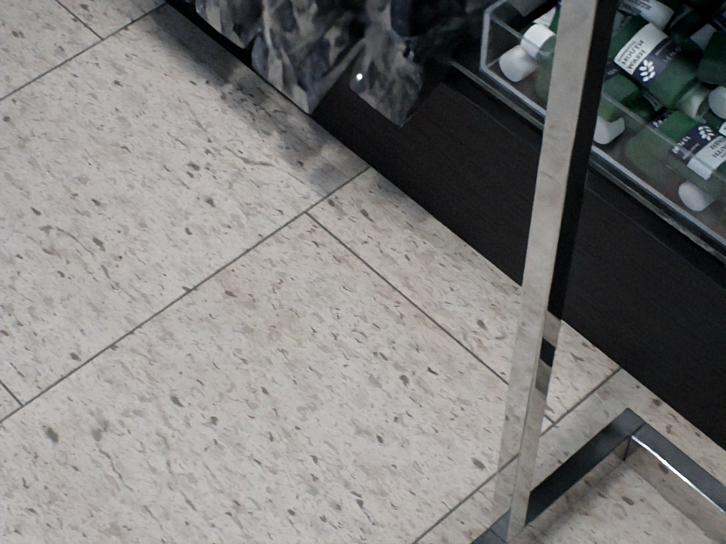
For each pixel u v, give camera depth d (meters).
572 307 1.198
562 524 1.108
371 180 1.322
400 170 1.291
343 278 1.254
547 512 1.072
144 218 1.297
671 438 1.153
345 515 1.114
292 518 1.113
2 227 1.292
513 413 0.918
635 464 1.123
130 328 1.223
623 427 1.107
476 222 1.240
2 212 1.303
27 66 1.416
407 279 1.252
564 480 1.080
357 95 1.273
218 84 1.398
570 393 1.180
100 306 1.237
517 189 1.159
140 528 1.109
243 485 1.131
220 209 1.302
